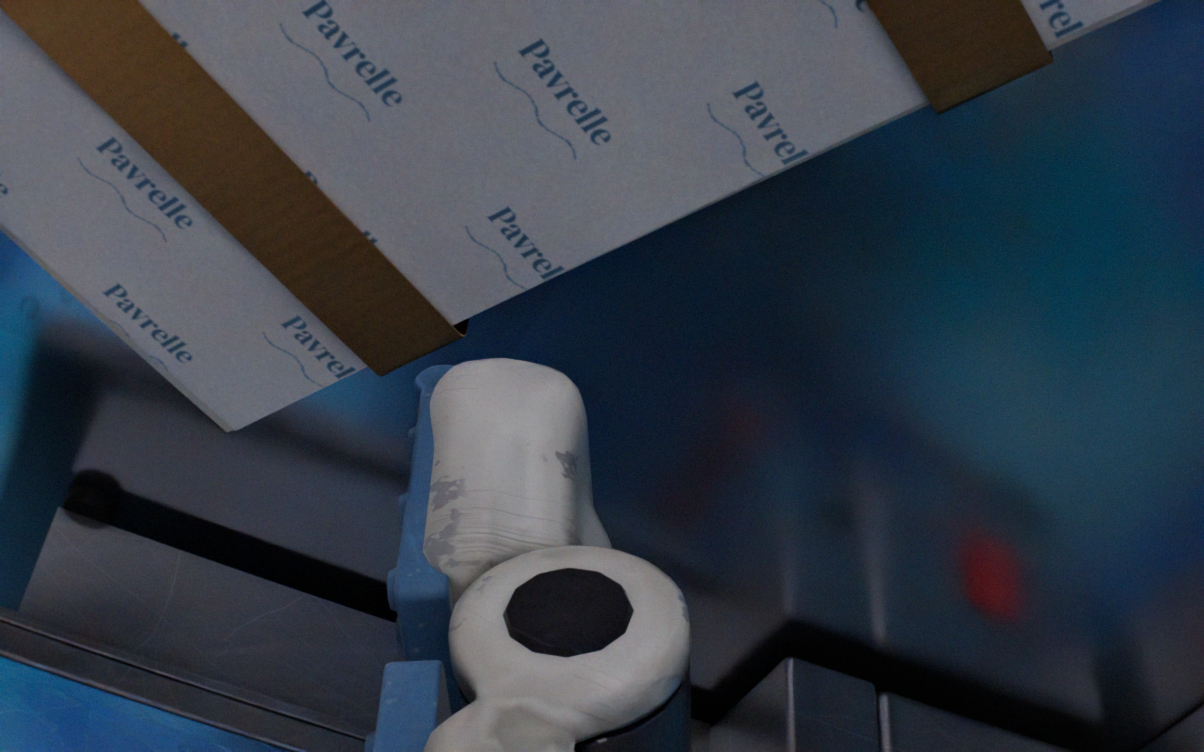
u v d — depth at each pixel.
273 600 0.503
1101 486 0.460
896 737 0.514
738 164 0.338
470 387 0.112
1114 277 0.400
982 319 0.414
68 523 0.485
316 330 0.384
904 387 0.435
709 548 0.493
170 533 0.506
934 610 0.510
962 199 0.385
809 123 0.329
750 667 0.540
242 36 0.321
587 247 0.359
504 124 0.335
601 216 0.352
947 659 0.530
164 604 0.483
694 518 0.482
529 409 0.110
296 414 0.459
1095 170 0.375
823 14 0.309
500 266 0.365
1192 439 0.443
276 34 0.320
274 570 0.516
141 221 0.361
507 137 0.337
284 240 0.361
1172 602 0.500
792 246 0.400
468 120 0.334
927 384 0.433
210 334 0.387
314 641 0.500
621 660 0.087
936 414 0.442
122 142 0.344
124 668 0.454
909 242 0.396
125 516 0.501
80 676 0.445
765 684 0.524
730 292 0.413
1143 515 0.469
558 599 0.092
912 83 0.320
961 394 0.435
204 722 0.456
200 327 0.385
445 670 0.099
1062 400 0.435
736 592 0.509
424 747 0.083
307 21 0.318
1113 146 0.369
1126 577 0.492
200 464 0.479
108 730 0.487
